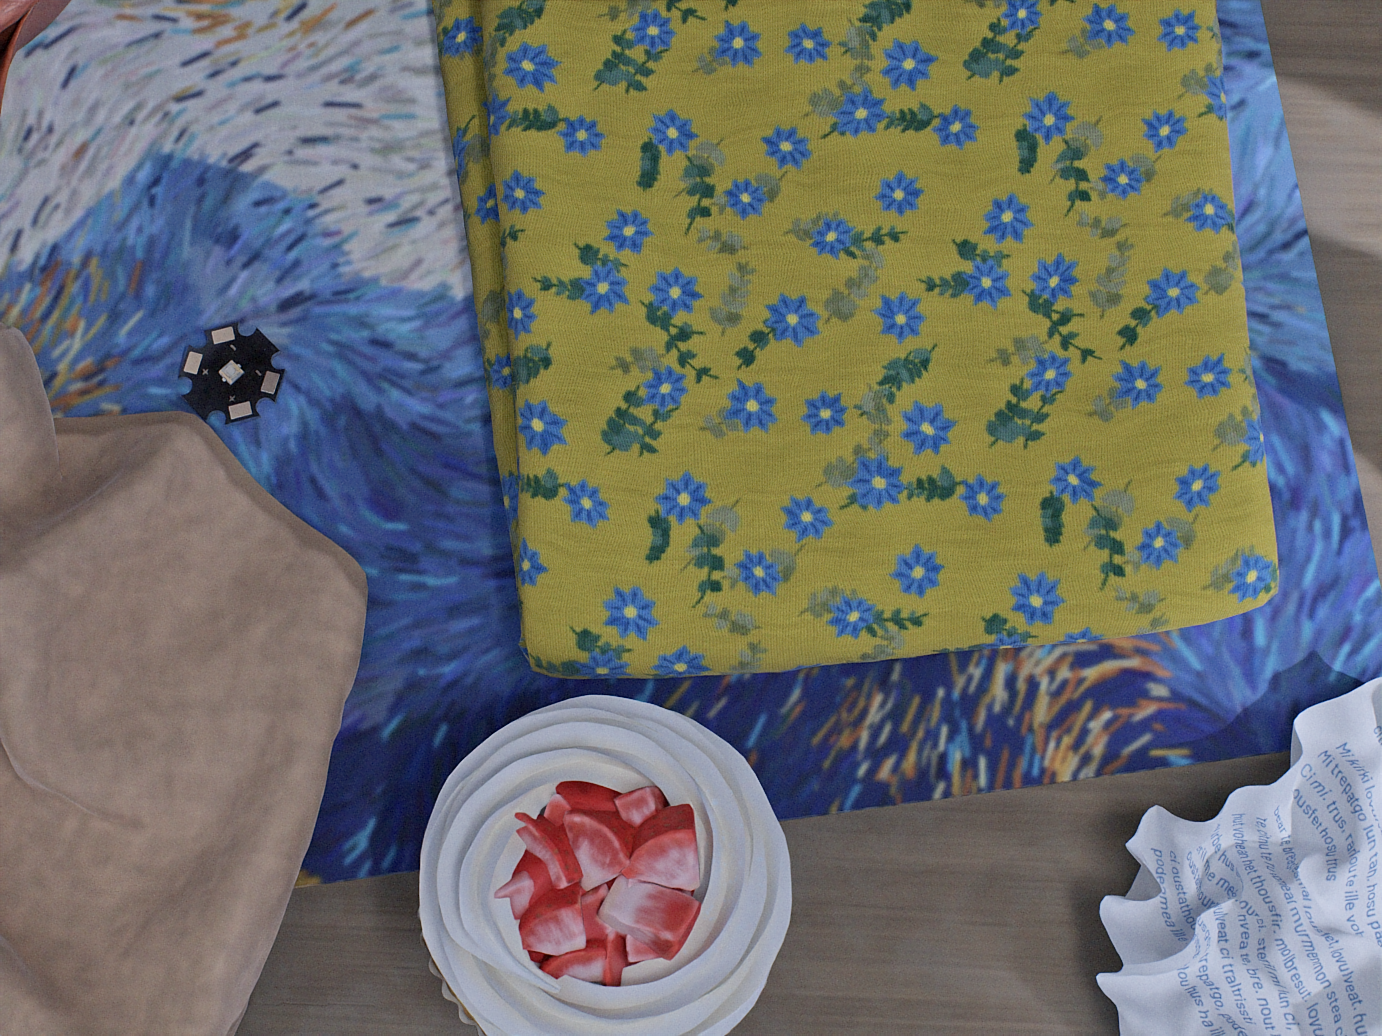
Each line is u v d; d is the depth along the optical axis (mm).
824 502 540
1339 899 537
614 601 538
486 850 500
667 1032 501
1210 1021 531
